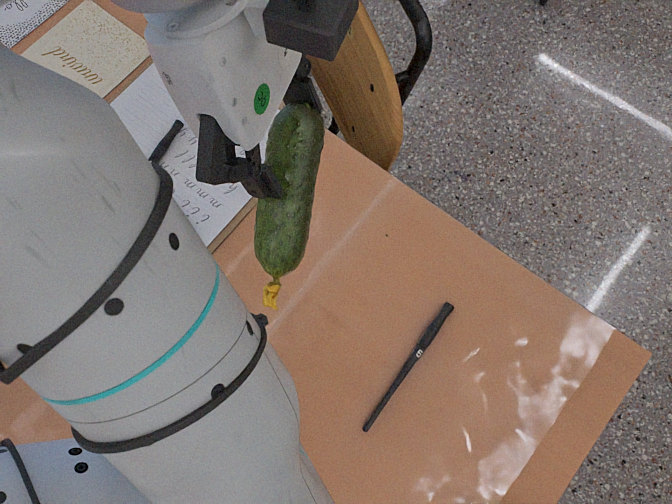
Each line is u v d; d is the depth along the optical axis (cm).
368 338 72.5
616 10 182.6
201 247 30.1
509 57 177.5
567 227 159.7
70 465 40.1
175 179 78.9
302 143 49.2
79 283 24.5
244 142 42.6
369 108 88.5
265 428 32.5
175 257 27.5
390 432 68.8
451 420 69.3
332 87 100.6
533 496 66.7
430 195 162.9
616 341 72.4
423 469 67.5
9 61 24.4
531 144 168.0
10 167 22.1
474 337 72.5
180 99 40.5
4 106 22.6
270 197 50.7
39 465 39.7
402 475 67.3
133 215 25.6
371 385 70.6
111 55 85.8
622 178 164.4
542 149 167.4
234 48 38.2
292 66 45.3
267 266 51.7
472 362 71.5
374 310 73.6
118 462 31.2
